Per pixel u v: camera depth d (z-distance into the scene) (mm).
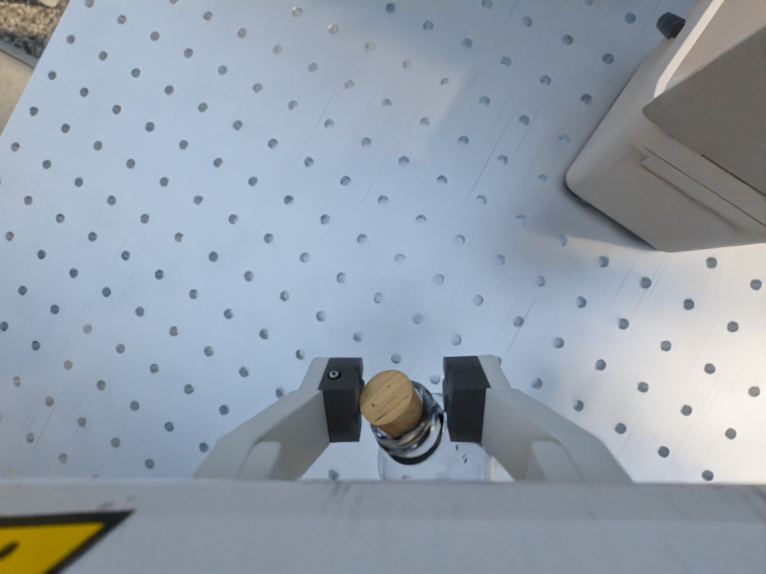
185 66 382
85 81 391
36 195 392
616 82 348
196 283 375
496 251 352
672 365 337
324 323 364
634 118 224
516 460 70
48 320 387
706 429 333
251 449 60
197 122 380
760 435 330
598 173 290
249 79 377
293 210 369
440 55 362
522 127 353
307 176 369
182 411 373
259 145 374
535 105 353
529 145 352
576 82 350
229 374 370
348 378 81
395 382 81
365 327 360
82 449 380
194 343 374
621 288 342
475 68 358
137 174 384
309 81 371
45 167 396
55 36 395
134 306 380
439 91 361
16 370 389
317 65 373
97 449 379
